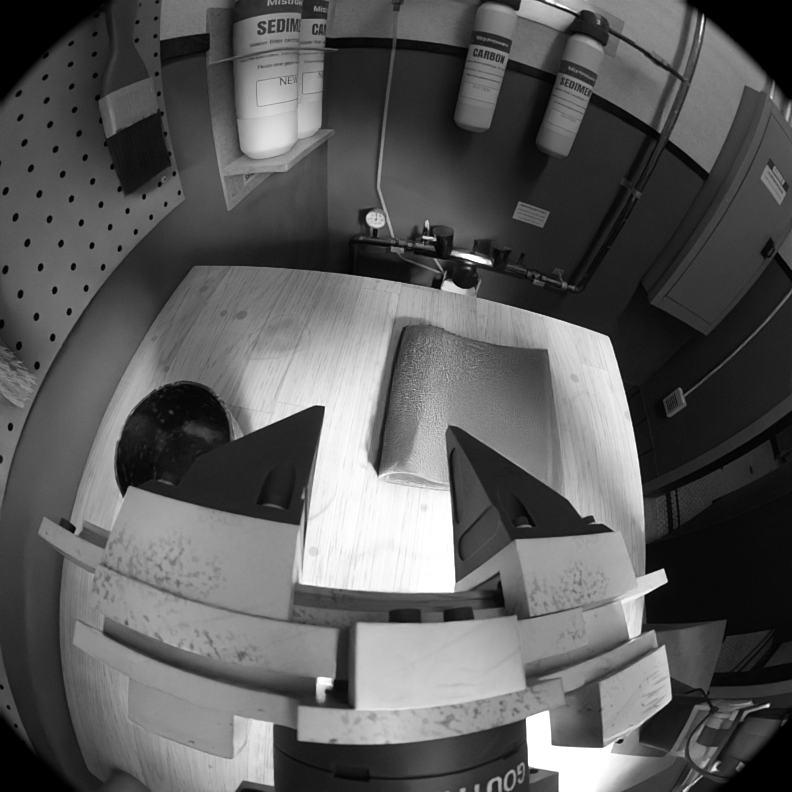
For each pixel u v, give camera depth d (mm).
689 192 475
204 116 214
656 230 645
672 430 1045
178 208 261
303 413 111
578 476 249
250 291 311
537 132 528
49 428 152
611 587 62
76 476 188
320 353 280
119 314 226
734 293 582
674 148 383
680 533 873
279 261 615
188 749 97
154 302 279
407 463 214
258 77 196
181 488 61
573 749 121
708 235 483
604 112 404
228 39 139
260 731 126
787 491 368
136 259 227
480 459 108
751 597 395
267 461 80
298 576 72
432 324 310
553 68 346
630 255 763
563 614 55
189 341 273
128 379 245
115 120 77
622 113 379
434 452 230
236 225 404
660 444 1113
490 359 284
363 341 291
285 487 77
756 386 577
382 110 548
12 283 75
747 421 616
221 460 75
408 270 1028
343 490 226
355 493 226
